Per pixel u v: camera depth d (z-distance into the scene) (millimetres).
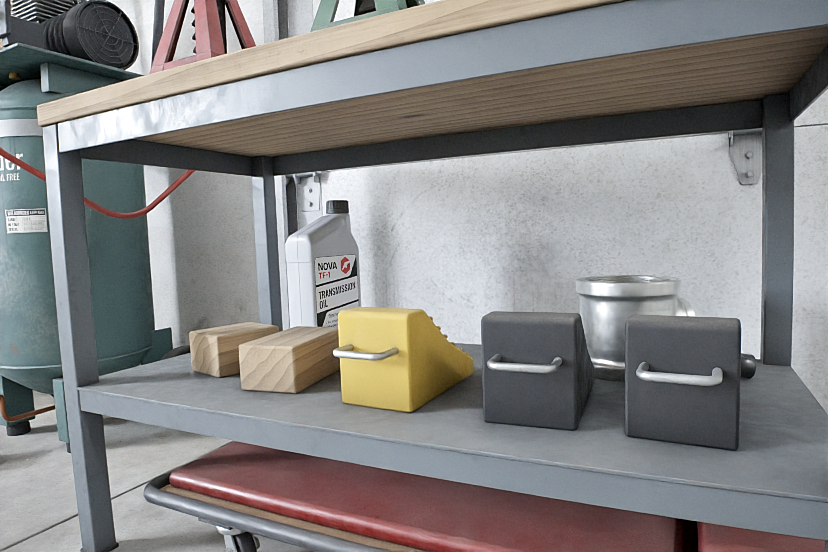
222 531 734
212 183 1488
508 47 449
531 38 440
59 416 1175
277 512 702
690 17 388
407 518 641
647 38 402
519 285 1078
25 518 895
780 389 627
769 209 723
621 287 682
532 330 534
